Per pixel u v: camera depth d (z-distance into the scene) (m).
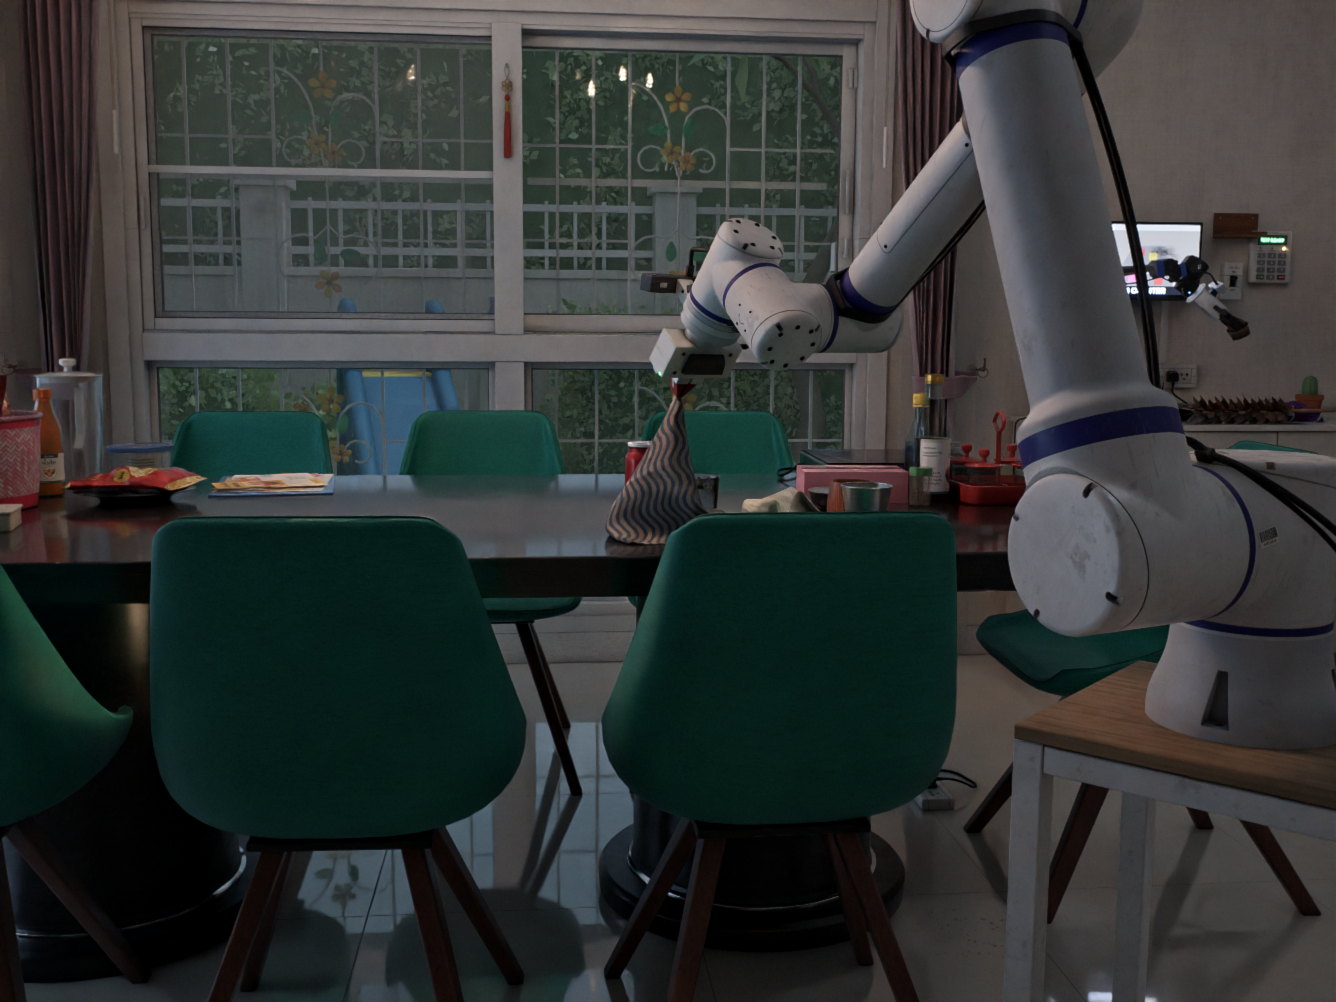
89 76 3.730
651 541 2.045
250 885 1.782
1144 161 4.233
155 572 1.569
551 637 4.222
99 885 2.229
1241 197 4.282
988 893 2.537
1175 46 4.196
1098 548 1.208
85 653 2.180
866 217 4.169
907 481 2.519
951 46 1.362
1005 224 1.329
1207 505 1.247
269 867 1.792
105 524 2.191
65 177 3.737
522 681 4.013
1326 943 2.340
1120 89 4.195
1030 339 1.307
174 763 1.646
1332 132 4.285
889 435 4.263
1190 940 2.348
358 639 1.582
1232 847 2.769
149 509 2.368
